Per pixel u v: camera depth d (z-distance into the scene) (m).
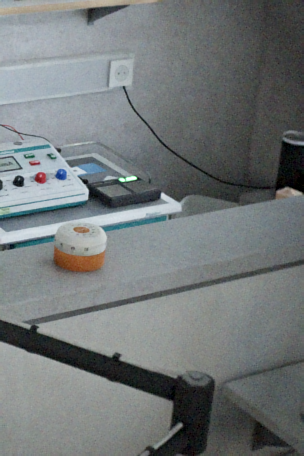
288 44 4.170
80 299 1.690
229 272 1.809
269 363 1.945
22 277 1.707
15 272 1.720
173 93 4.161
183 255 1.798
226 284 1.838
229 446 1.969
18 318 1.650
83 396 1.777
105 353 1.370
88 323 1.734
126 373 1.353
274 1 4.197
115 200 3.582
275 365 1.954
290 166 3.610
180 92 4.174
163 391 1.333
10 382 1.703
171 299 1.794
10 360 1.690
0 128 3.880
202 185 4.365
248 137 4.392
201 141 4.293
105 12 3.820
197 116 4.246
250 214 1.947
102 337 1.755
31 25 3.804
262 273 1.863
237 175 4.430
